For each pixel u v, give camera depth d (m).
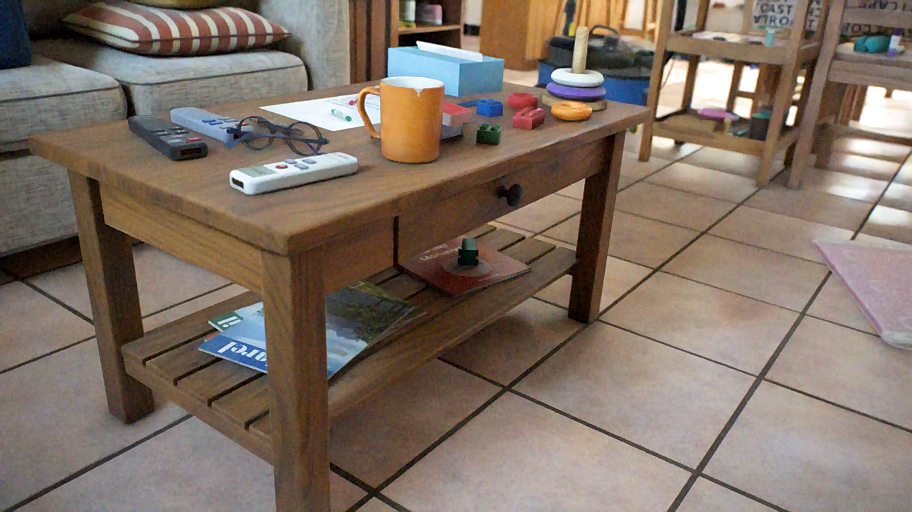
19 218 1.416
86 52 1.673
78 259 1.625
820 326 1.522
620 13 5.269
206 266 0.856
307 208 0.742
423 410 1.172
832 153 2.931
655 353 1.381
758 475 1.069
